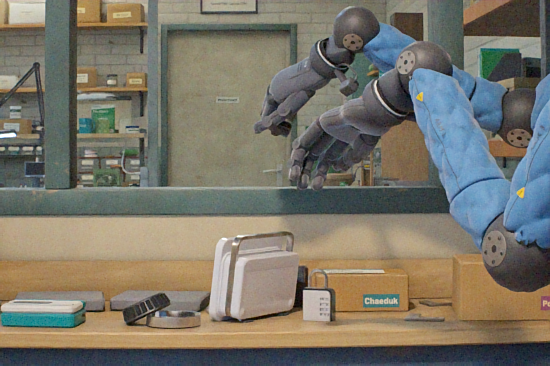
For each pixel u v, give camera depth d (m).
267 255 1.920
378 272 2.030
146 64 9.028
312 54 1.906
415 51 1.520
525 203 1.309
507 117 1.889
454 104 1.475
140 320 1.907
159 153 9.049
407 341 1.794
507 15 3.549
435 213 2.193
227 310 1.877
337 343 1.790
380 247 2.191
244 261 1.863
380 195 2.180
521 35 4.159
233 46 9.133
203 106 9.136
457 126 1.455
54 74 2.151
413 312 1.992
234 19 9.042
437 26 2.192
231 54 9.134
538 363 1.826
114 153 9.033
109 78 9.016
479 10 3.339
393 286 2.005
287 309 1.978
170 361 1.802
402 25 6.934
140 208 2.163
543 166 1.286
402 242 2.192
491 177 1.411
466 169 1.419
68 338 1.773
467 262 1.878
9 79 8.779
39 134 7.132
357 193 2.178
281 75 1.961
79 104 9.010
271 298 1.935
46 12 2.147
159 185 9.056
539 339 1.802
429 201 2.184
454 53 2.179
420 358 1.818
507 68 4.809
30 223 2.164
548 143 1.282
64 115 2.154
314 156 1.690
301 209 2.175
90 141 7.366
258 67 9.145
